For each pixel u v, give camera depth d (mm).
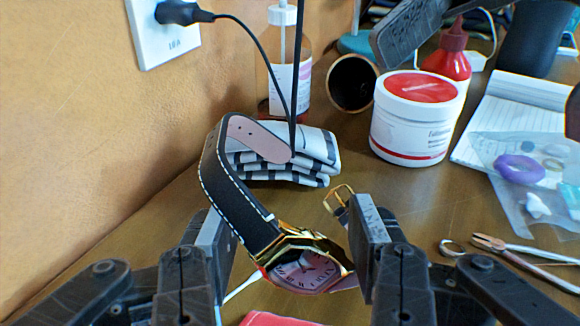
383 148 411
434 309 74
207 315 73
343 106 514
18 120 252
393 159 408
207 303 76
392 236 119
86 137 305
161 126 382
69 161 296
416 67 636
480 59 621
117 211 358
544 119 491
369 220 120
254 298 275
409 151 394
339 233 329
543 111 509
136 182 371
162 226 332
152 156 382
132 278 100
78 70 282
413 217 347
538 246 320
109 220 352
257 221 117
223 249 118
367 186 382
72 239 319
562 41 752
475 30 796
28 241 283
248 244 120
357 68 527
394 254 100
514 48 598
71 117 288
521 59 595
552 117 495
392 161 410
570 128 113
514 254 313
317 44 705
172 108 389
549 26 560
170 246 314
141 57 327
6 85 240
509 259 304
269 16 415
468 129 466
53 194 291
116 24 302
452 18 785
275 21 411
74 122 291
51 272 309
